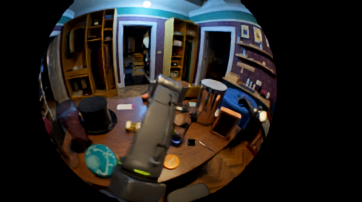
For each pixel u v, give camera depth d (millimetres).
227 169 637
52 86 1368
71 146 263
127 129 460
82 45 1913
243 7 622
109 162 236
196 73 3005
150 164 85
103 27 1687
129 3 1899
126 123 493
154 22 2490
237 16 1058
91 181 133
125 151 355
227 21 1427
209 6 1619
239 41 1279
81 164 200
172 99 168
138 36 3676
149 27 3302
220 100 445
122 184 53
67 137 301
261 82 962
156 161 88
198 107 537
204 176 680
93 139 372
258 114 243
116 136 429
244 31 1078
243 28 1067
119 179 62
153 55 2948
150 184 63
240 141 1043
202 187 411
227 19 1381
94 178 164
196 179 667
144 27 3294
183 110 259
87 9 1441
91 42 1910
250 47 1083
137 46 3941
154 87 207
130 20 2233
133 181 58
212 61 3988
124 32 3270
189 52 2969
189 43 2773
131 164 80
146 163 87
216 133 438
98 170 184
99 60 1931
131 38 3457
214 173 672
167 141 117
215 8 1539
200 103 518
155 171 81
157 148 106
